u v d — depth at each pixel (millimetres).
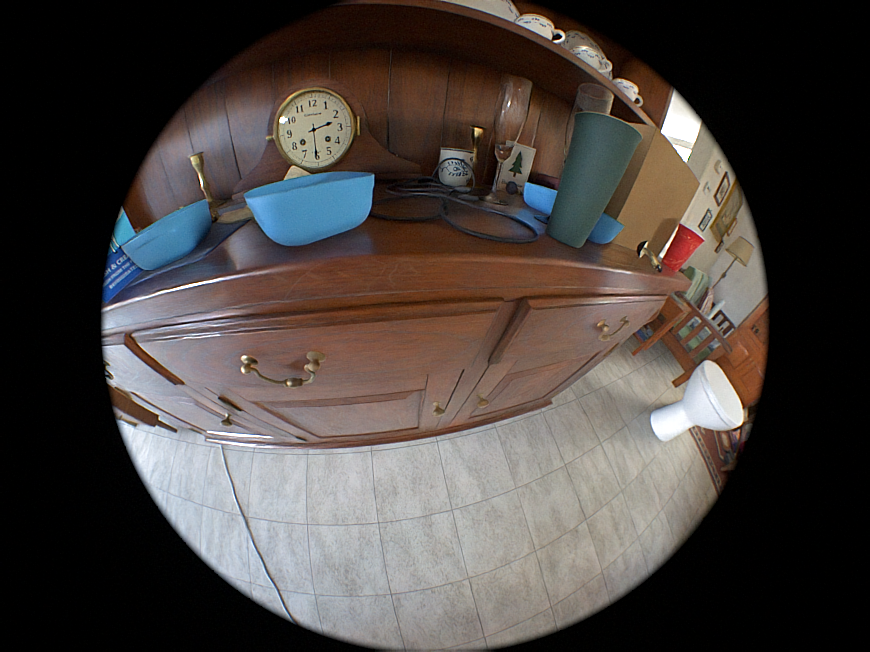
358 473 659
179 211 113
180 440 485
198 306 102
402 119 343
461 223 185
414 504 601
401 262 127
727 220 686
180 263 104
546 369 467
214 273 96
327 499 560
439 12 97
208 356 160
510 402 649
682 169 148
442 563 440
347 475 645
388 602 305
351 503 569
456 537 517
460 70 263
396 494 622
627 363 1203
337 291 132
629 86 163
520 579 376
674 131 1079
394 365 249
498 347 291
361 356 219
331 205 108
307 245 127
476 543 499
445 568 425
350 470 661
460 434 826
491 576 397
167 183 210
